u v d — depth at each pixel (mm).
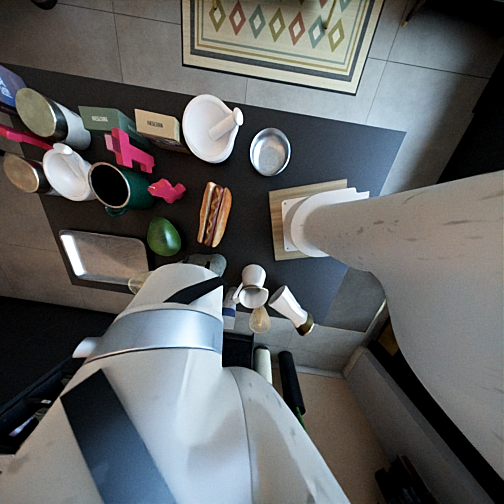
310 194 277
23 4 749
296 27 726
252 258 348
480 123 767
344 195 208
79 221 337
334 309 1343
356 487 930
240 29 738
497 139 700
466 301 53
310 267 349
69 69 831
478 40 714
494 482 694
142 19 746
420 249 61
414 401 1043
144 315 68
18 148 994
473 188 53
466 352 61
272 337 1520
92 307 1497
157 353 57
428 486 841
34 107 220
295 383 1278
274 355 1619
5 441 783
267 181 286
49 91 253
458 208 53
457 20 695
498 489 682
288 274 359
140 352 56
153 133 219
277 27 729
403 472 817
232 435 52
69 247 345
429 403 963
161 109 254
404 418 1006
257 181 287
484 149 738
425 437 887
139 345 57
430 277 60
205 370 65
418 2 632
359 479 962
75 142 260
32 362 971
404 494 716
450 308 58
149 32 762
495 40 706
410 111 822
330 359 1596
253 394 69
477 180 55
